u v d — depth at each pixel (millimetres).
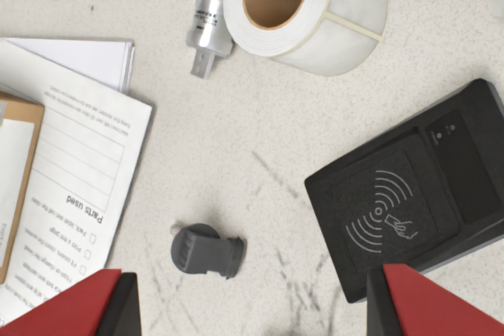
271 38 401
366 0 410
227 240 471
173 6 532
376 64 433
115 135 540
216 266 466
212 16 474
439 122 385
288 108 466
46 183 583
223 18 475
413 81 418
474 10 401
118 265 543
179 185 515
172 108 524
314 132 454
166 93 529
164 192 522
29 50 610
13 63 618
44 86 592
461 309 85
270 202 469
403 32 424
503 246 382
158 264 520
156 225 524
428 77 413
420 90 415
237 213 483
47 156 585
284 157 465
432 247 389
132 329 95
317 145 452
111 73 550
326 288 440
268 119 475
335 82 448
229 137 492
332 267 439
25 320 85
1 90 626
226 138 494
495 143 369
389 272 95
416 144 399
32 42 609
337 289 436
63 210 568
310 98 457
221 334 483
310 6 388
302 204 455
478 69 397
